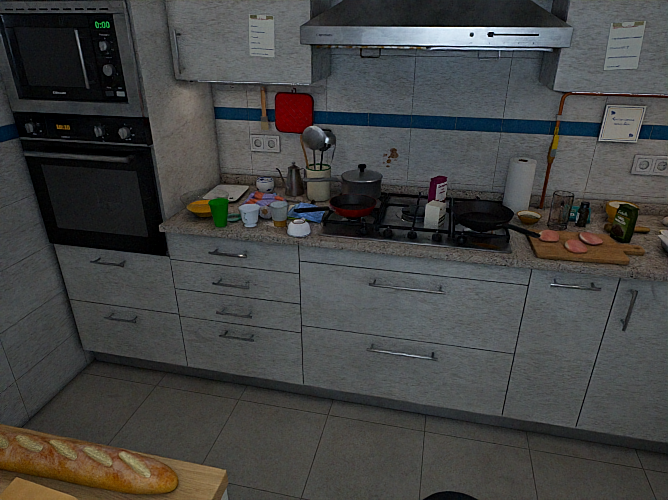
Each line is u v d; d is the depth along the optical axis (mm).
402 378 2122
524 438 2136
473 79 2071
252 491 1893
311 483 1926
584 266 1684
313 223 2034
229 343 2261
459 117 2150
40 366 2262
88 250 2210
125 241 2112
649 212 2127
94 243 2156
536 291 1805
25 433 973
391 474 1965
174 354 2373
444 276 1868
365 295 1981
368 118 2243
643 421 1942
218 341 2271
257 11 1838
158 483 837
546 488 1908
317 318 2085
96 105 1859
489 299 1863
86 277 2284
